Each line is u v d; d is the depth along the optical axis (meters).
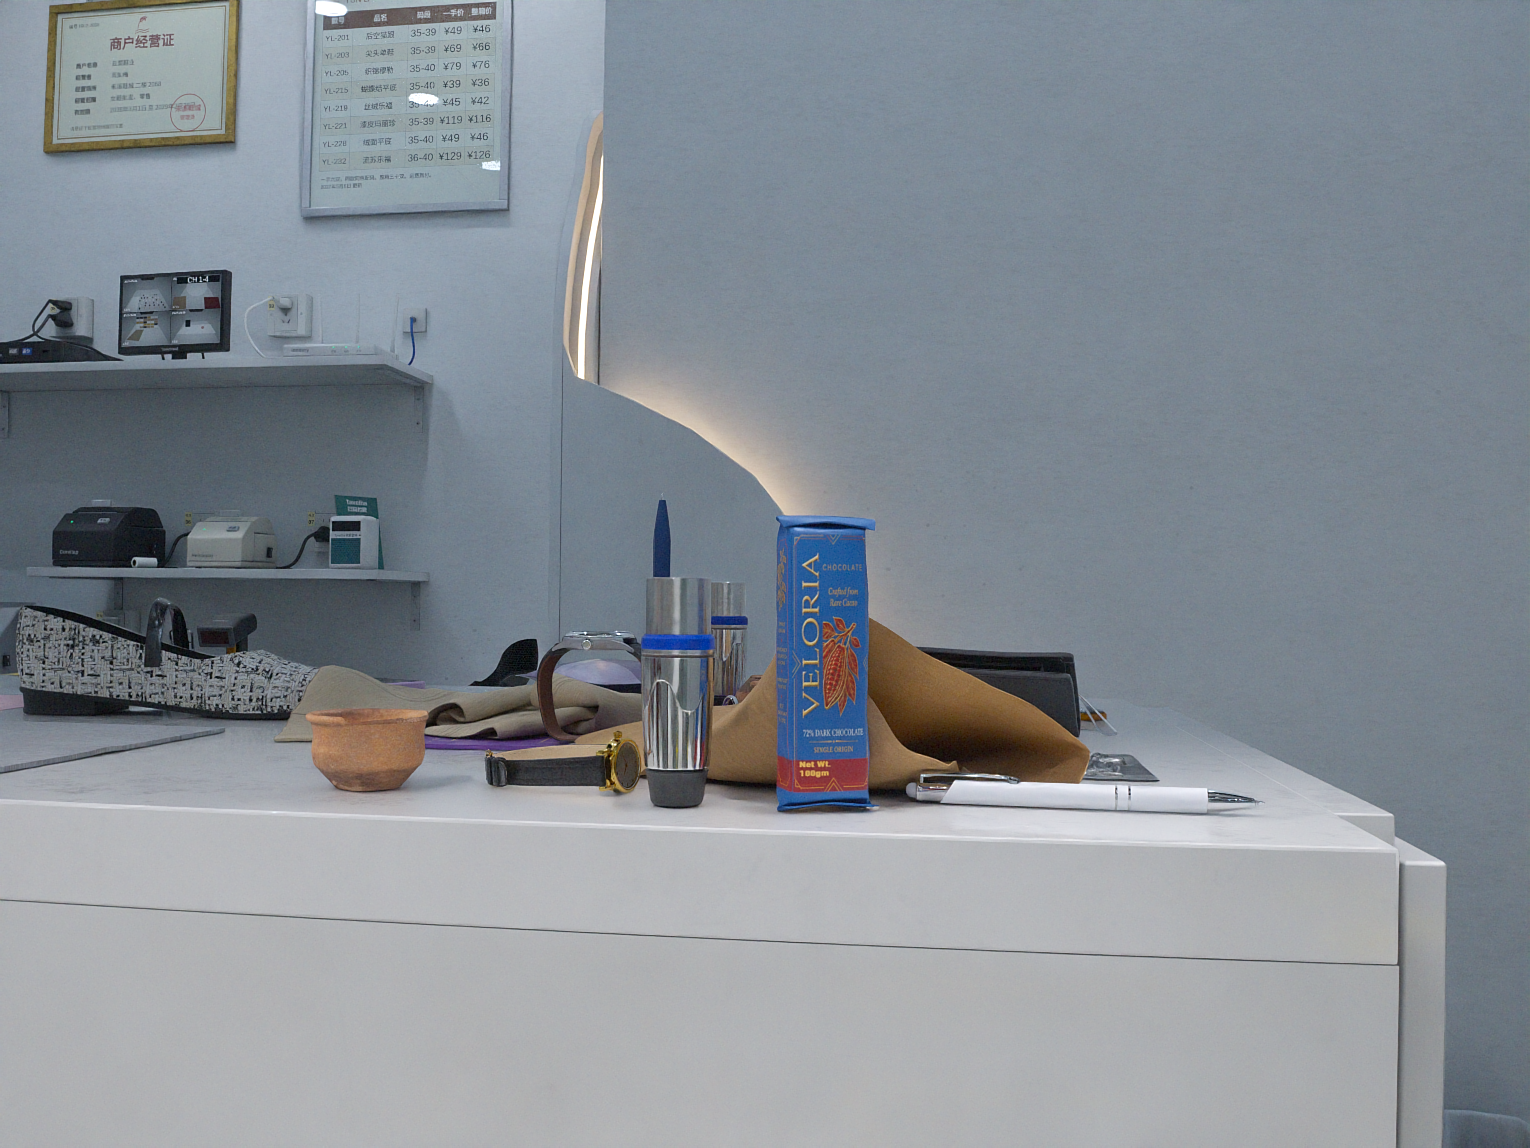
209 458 2.830
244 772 0.611
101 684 0.876
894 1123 0.468
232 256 2.833
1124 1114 0.457
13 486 2.895
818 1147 0.471
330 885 0.499
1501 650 1.844
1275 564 1.890
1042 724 0.575
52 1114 0.513
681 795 0.521
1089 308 1.934
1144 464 1.918
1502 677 1.843
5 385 2.802
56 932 0.514
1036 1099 0.461
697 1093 0.478
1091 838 0.464
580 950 0.485
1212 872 0.454
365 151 2.788
